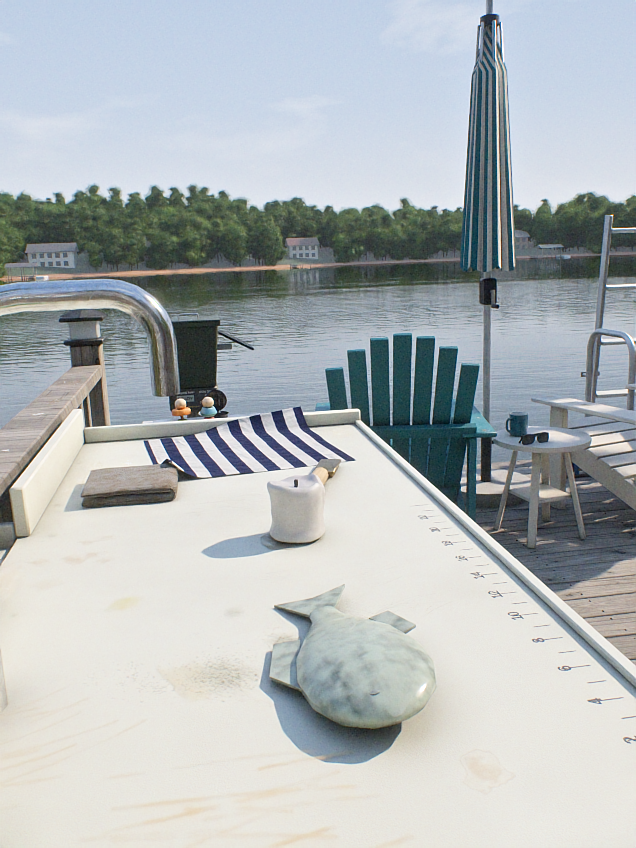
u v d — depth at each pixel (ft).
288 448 4.777
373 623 2.209
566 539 11.125
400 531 3.264
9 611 2.639
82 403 6.718
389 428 10.092
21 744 1.893
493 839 1.527
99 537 3.332
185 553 3.109
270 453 4.669
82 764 1.807
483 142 11.985
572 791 1.654
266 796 1.675
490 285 12.504
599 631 8.403
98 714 2.008
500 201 12.146
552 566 10.192
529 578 2.680
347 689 1.885
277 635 2.396
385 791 1.676
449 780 1.704
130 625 2.501
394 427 10.104
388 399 9.946
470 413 10.052
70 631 2.475
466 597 2.611
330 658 2.032
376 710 1.808
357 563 2.939
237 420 5.278
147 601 2.676
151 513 3.630
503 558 2.876
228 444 4.921
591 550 10.684
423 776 1.720
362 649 2.030
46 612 2.620
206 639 2.388
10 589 2.822
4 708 2.051
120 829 1.593
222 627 2.463
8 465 3.732
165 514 3.608
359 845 1.525
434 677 1.921
